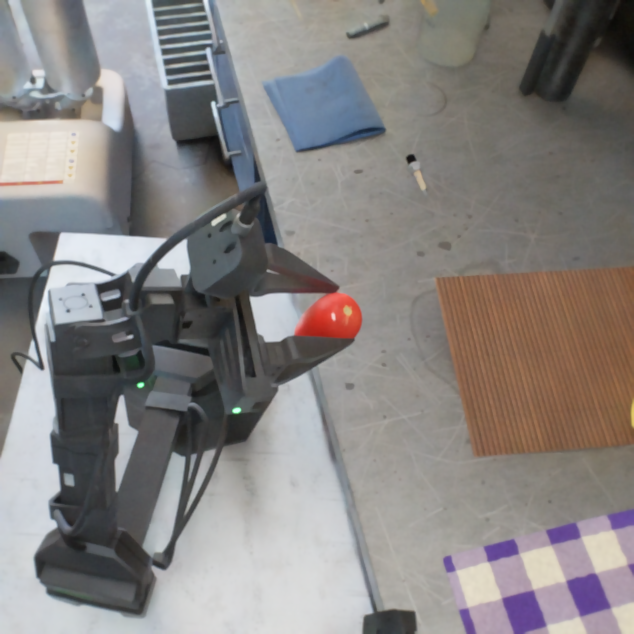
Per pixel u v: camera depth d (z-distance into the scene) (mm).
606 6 1008
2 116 2137
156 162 2231
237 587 852
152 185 2183
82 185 1714
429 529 799
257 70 1164
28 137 1776
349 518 900
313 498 911
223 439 732
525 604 760
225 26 1215
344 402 872
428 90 1160
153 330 498
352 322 583
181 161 2238
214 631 826
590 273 986
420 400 879
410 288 962
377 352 910
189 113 2114
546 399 885
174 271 519
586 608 762
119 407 960
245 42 1197
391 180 1058
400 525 800
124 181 2020
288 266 570
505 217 1033
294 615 839
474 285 966
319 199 1033
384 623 549
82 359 496
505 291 964
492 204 1044
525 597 764
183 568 859
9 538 867
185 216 2129
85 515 506
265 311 1048
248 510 899
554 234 1022
